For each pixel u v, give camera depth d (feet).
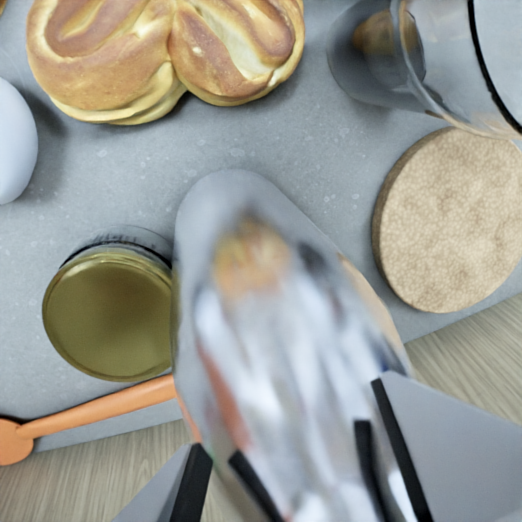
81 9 0.516
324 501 0.178
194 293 0.362
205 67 0.592
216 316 0.312
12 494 0.864
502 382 0.819
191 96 0.743
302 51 0.673
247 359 0.263
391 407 0.179
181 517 0.170
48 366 0.910
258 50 0.606
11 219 0.766
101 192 0.782
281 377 0.241
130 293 0.673
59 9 0.515
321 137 0.816
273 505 0.191
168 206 0.818
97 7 0.523
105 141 0.746
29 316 0.853
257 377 0.248
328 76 0.769
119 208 0.801
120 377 0.733
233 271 0.347
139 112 0.656
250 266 0.344
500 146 0.833
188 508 0.179
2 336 0.860
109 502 0.807
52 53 0.545
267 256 0.353
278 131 0.797
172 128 0.760
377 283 0.973
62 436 1.002
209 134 0.777
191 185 0.810
